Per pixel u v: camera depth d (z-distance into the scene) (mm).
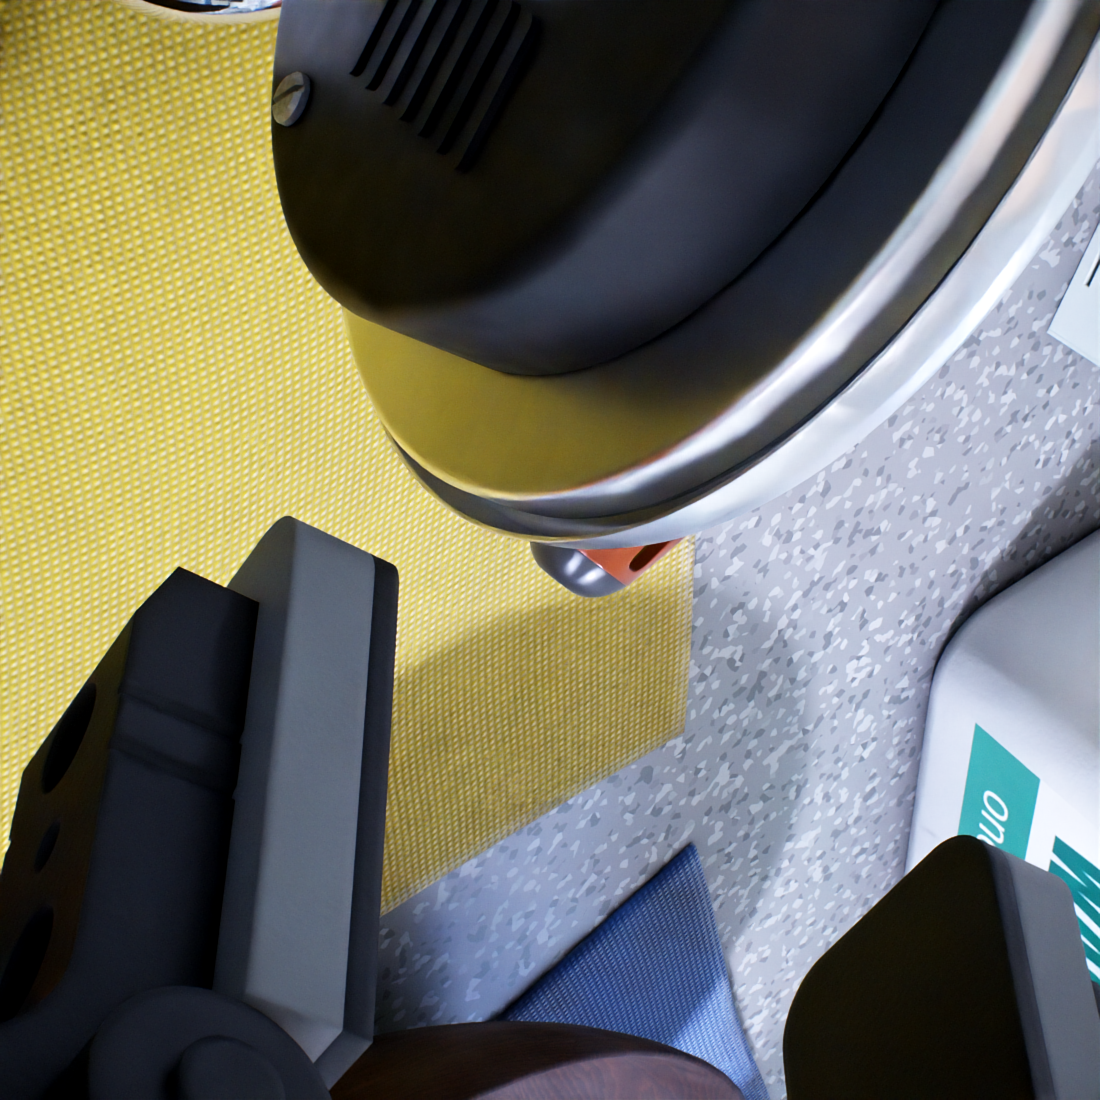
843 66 214
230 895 124
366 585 142
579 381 244
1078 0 206
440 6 251
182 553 373
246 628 140
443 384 265
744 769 521
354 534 396
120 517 360
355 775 131
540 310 231
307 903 122
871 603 518
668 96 213
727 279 227
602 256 223
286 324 361
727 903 549
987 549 538
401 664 423
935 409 493
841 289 214
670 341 233
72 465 349
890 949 164
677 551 458
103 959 118
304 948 120
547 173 225
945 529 521
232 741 133
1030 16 205
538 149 228
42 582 357
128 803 126
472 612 428
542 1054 429
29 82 308
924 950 161
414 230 242
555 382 247
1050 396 520
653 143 214
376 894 126
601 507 242
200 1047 109
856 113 217
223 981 120
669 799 508
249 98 333
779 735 523
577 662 457
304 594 138
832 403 218
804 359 218
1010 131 208
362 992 120
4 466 341
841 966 169
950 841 163
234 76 329
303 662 135
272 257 352
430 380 267
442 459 260
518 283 227
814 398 222
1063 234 488
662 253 223
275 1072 111
